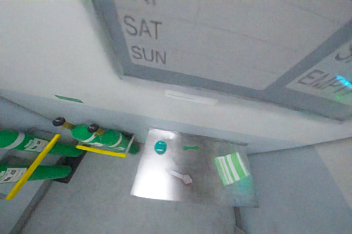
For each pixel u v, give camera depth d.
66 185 1.012
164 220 0.984
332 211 0.444
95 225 0.879
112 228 0.889
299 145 0.634
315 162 0.560
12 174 0.604
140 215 0.979
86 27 0.185
